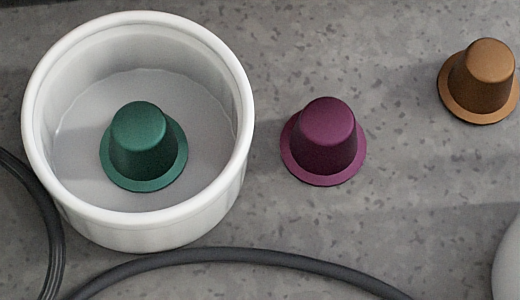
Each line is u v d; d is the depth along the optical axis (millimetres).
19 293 427
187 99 455
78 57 430
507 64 442
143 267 427
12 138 454
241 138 406
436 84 468
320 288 431
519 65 473
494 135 459
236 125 435
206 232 436
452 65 468
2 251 434
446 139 458
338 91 466
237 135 416
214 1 482
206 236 439
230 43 474
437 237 441
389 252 438
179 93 456
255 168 451
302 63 471
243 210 444
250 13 480
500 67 441
